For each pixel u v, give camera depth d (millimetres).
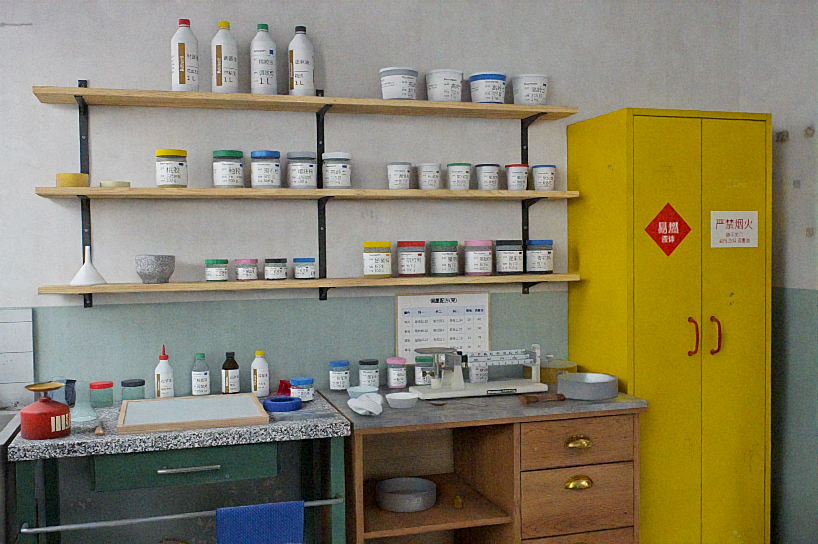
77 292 2627
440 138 3163
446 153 3172
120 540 2878
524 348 3289
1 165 2735
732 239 3019
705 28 3480
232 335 2965
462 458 3104
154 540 2910
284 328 3017
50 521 2755
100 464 2293
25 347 2761
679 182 2949
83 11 2791
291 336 3025
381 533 2550
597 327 3107
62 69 2778
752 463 3074
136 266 2749
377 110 2998
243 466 2405
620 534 2763
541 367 3088
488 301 3231
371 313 3108
